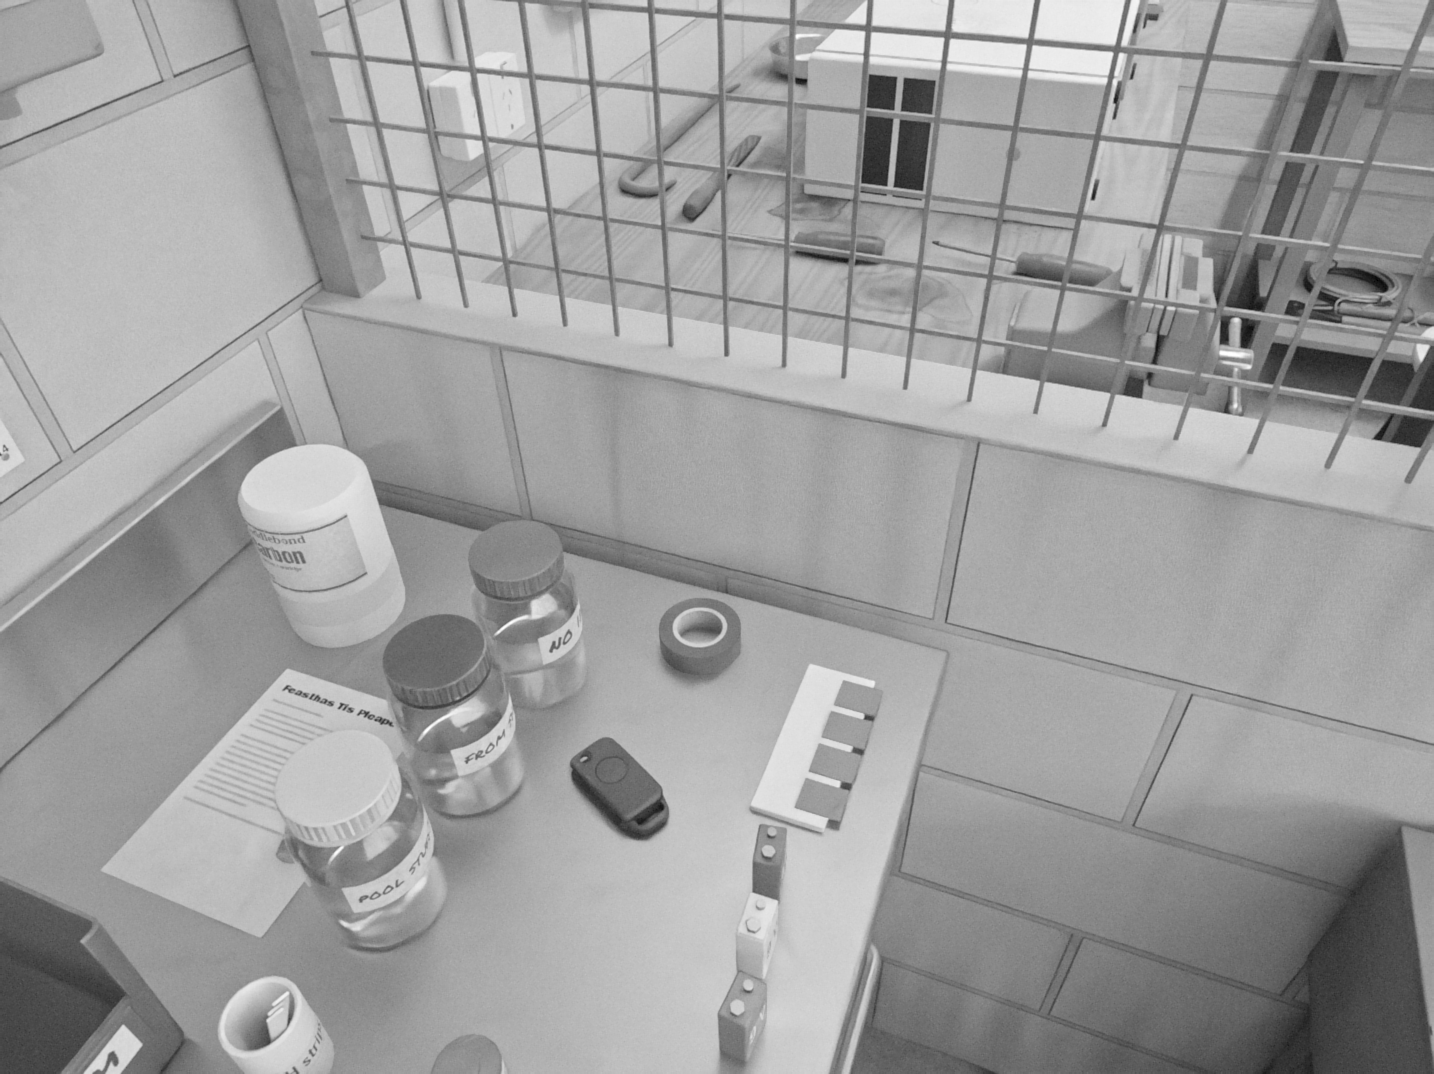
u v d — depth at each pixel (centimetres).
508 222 118.7
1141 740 85.7
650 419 83.1
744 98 67.9
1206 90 246.0
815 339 102.7
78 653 73.0
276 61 77.4
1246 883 92.2
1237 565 71.5
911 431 74.5
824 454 78.8
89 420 72.9
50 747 70.6
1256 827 87.2
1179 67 166.0
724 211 73.4
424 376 89.7
